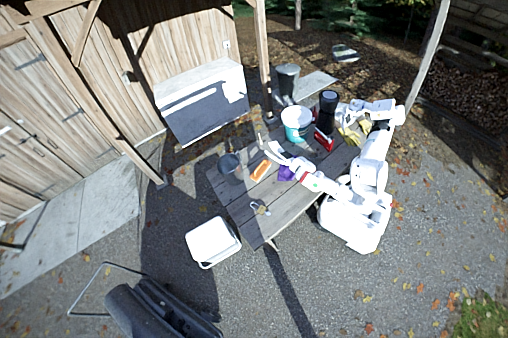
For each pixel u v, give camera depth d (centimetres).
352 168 62.9
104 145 171.9
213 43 235.0
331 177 98.8
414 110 274.6
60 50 54.1
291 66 278.6
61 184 128.5
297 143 120.2
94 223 115.1
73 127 128.7
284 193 91.8
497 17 129.8
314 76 366.1
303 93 313.5
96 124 153.8
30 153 89.8
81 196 135.5
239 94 239.3
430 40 145.1
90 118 144.6
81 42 63.8
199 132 221.1
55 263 69.6
